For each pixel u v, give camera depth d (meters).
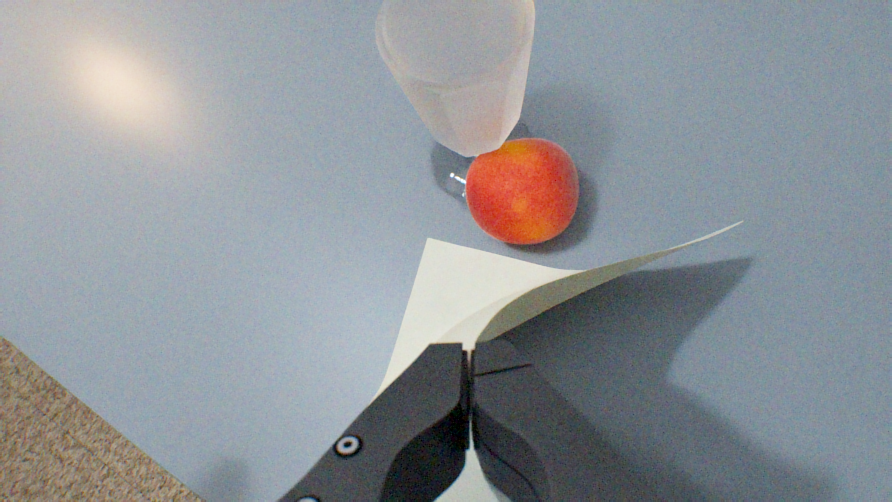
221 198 0.417
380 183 0.397
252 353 0.378
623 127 0.376
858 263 0.325
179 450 0.368
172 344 0.390
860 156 0.343
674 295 0.339
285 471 0.351
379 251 0.382
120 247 0.421
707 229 0.347
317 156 0.413
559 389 0.336
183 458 0.366
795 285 0.329
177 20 0.477
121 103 0.462
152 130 0.448
